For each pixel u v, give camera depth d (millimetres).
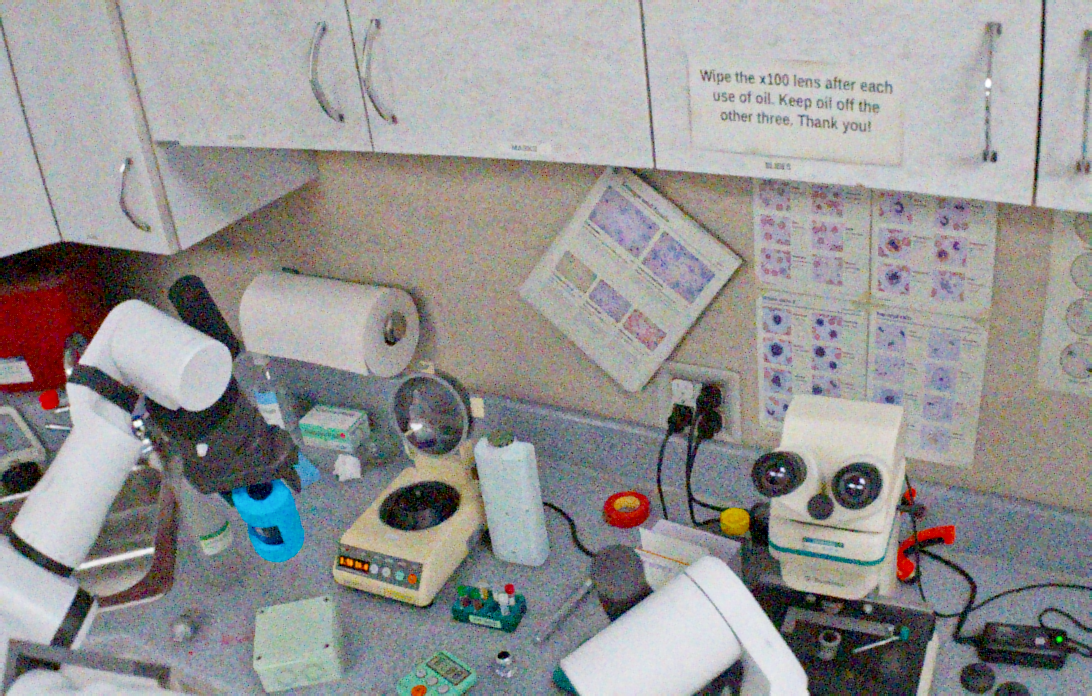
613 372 1469
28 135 1429
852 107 795
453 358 1656
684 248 1306
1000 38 705
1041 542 1230
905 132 783
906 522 1328
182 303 863
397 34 993
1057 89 700
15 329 1780
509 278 1511
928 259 1157
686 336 1397
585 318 1447
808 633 981
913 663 924
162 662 1326
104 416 873
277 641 1247
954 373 1209
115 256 2042
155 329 848
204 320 887
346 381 1794
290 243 1727
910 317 1205
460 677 1212
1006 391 1184
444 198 1499
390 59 1013
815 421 850
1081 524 1187
